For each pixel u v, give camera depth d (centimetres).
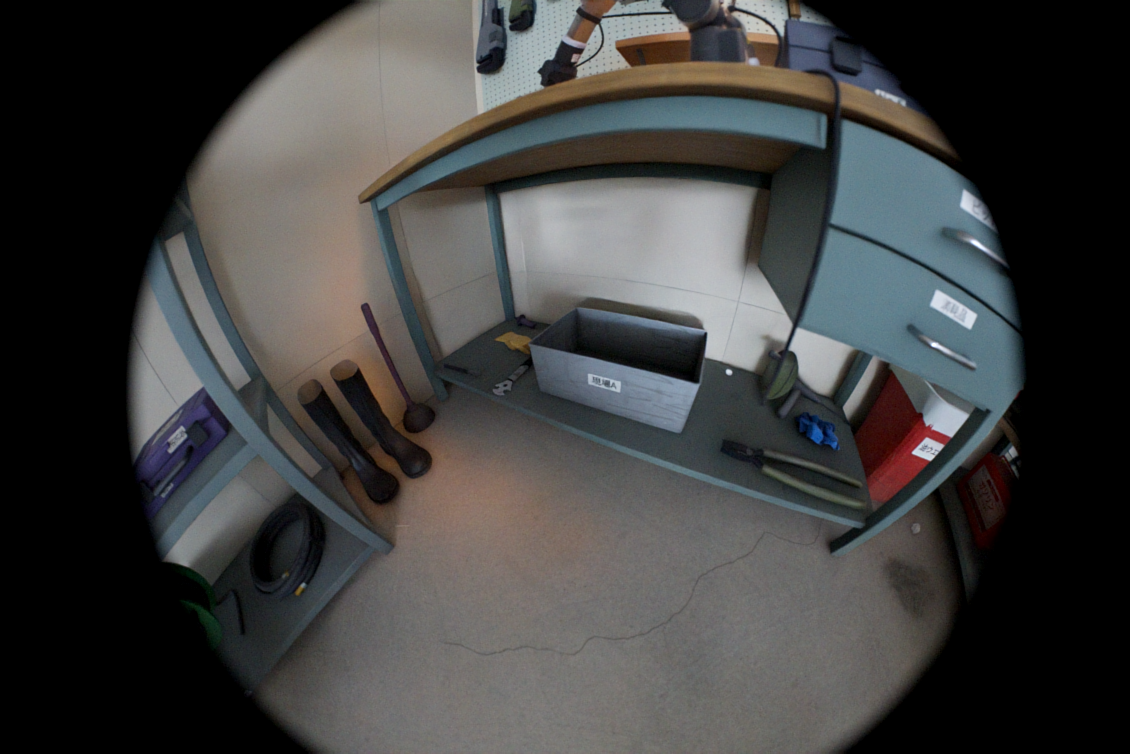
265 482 45.4
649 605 44.8
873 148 9.0
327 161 37.4
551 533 60.3
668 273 82.3
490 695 29.4
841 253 18.1
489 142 31.0
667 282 84.5
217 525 27.5
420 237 77.6
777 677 25.3
